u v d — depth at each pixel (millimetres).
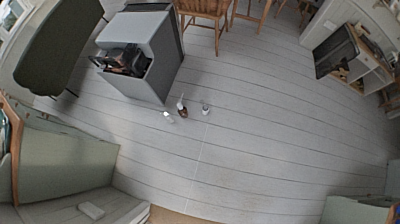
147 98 1053
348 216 594
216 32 1006
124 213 694
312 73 1233
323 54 1181
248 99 1158
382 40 540
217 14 835
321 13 840
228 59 1254
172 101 1159
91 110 1153
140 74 704
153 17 669
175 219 935
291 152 1050
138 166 1037
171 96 1169
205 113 1085
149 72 753
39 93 819
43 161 380
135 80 742
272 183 996
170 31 808
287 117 1120
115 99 1173
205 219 940
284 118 1118
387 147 997
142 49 674
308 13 1472
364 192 895
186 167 1037
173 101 1159
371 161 978
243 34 1338
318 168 1007
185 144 1077
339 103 1155
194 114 1131
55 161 456
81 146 642
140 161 1046
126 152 1062
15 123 238
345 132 1077
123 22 673
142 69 720
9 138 216
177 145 1075
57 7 521
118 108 1152
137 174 1022
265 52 1281
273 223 914
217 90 1178
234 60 1251
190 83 1195
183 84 1194
